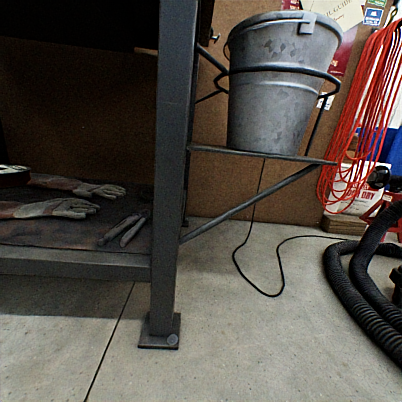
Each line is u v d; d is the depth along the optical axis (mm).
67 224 521
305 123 471
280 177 1121
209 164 1083
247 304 591
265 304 599
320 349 482
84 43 646
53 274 398
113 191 778
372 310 545
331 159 1020
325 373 432
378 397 399
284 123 442
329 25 373
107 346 440
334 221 1143
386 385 422
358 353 483
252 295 628
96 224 538
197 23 605
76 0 423
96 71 925
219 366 422
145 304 552
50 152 1033
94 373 386
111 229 486
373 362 466
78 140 1020
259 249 904
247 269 753
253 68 386
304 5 863
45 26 558
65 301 533
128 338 457
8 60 899
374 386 418
